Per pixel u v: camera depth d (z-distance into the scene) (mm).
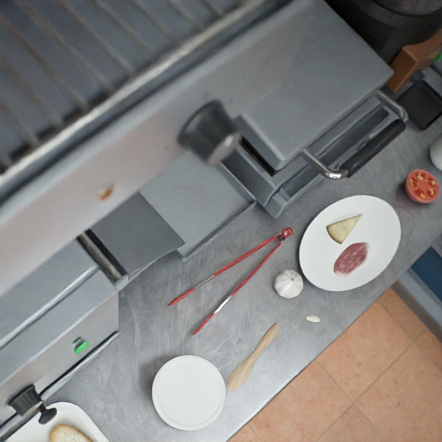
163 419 814
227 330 918
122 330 913
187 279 941
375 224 973
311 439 1744
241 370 896
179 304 928
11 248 289
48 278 586
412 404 1784
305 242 953
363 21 903
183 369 836
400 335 1850
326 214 970
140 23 303
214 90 308
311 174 919
